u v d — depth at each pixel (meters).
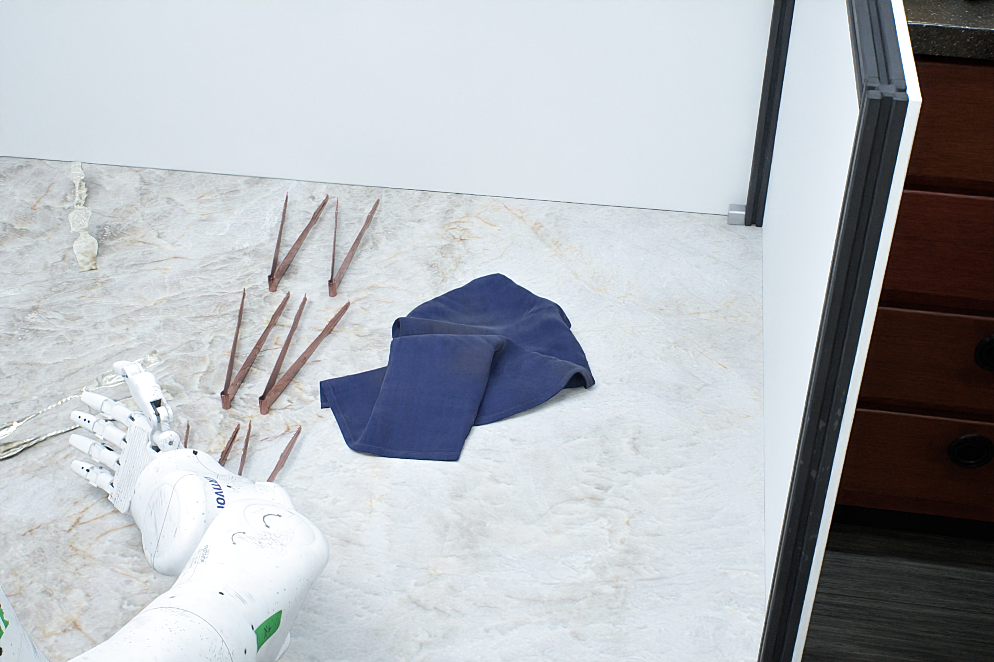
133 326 1.444
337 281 1.492
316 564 0.967
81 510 1.234
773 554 1.123
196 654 0.811
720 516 1.231
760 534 1.214
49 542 1.204
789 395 1.113
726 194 1.595
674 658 1.108
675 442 1.307
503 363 1.379
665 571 1.180
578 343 1.396
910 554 2.185
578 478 1.268
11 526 1.219
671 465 1.282
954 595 2.119
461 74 1.550
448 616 1.141
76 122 1.664
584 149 1.585
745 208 1.592
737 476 1.271
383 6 1.513
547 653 1.111
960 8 1.645
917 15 1.629
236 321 1.451
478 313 1.458
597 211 1.618
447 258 1.542
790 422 1.086
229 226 1.590
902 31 0.731
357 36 1.539
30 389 1.364
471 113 1.578
